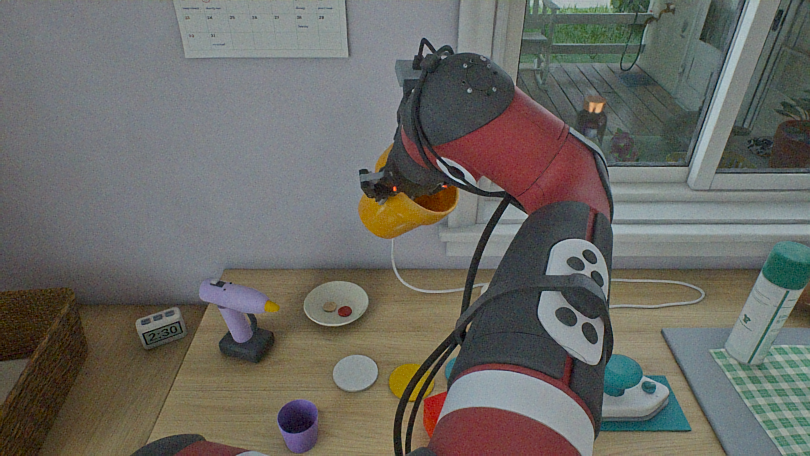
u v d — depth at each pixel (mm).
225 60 927
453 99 463
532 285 343
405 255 1173
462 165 516
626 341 1011
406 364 958
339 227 1130
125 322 1206
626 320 1057
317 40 901
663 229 1104
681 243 1137
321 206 1100
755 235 1092
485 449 258
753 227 1110
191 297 1246
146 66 933
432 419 805
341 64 931
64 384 1025
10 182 1068
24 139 1014
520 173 485
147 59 926
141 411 1012
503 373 295
